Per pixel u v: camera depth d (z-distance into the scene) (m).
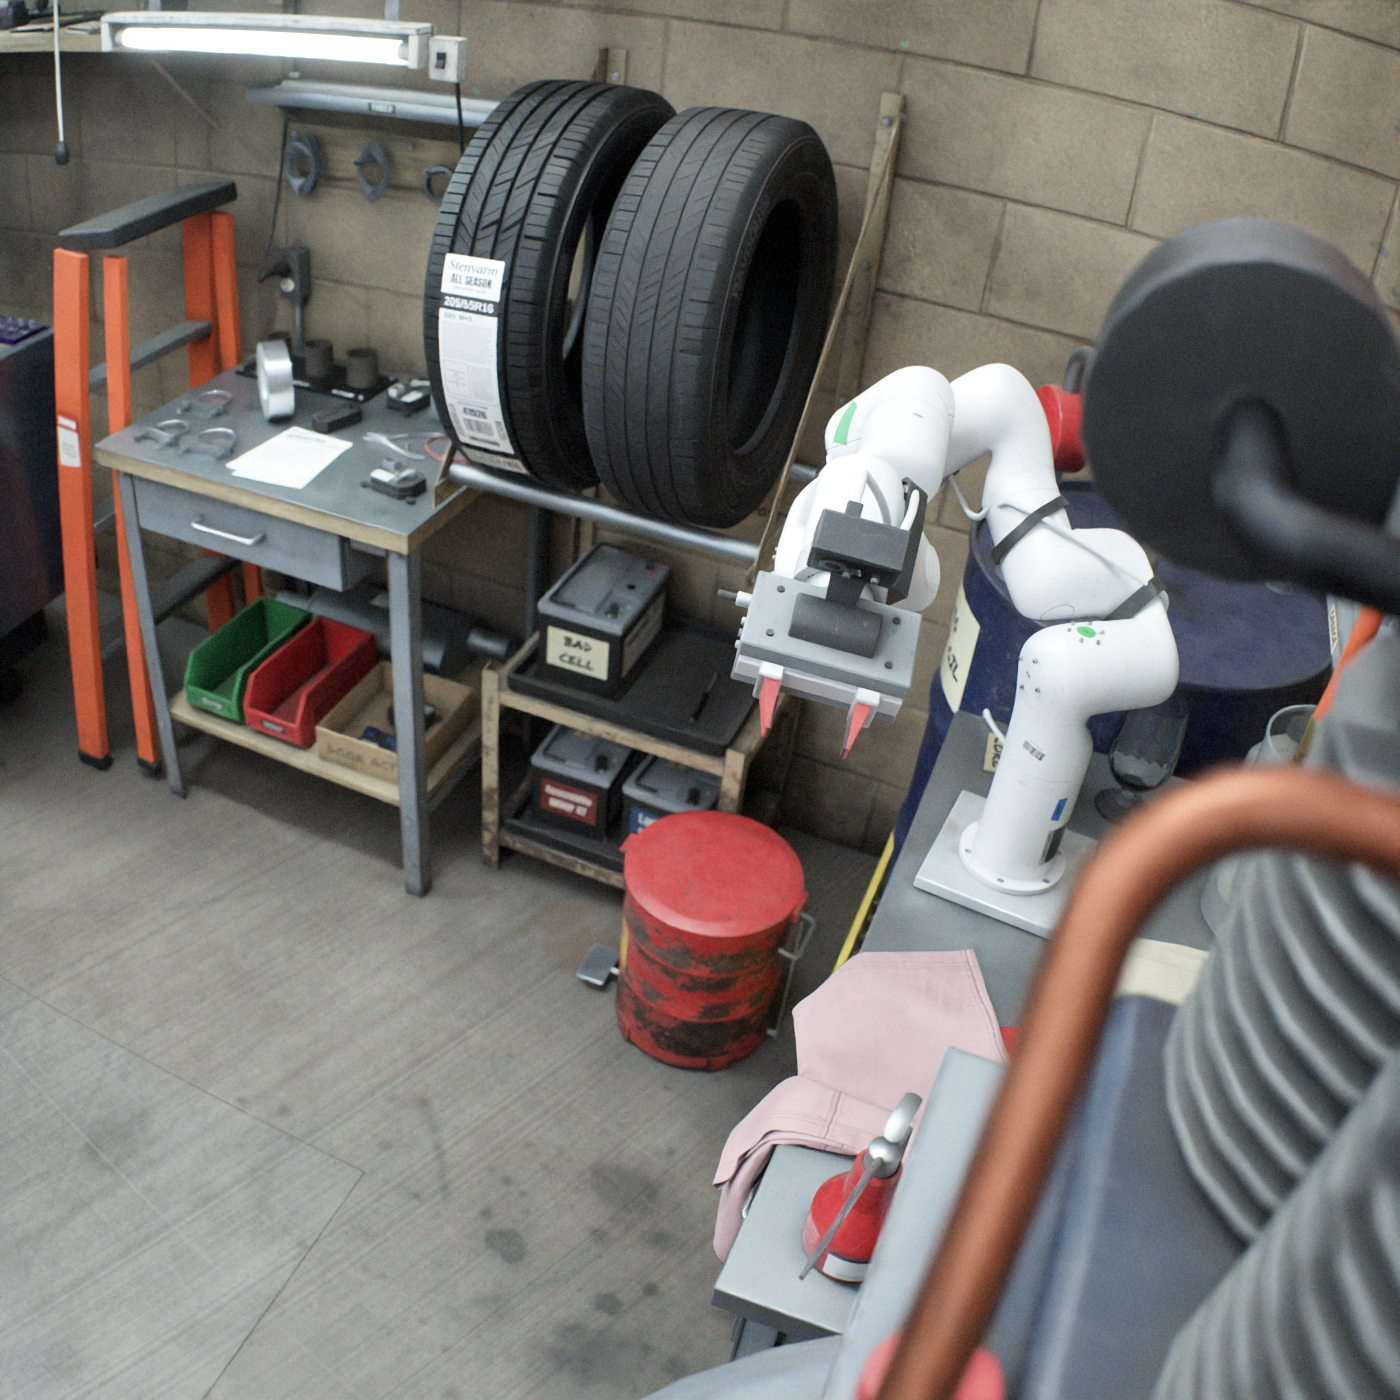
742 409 2.188
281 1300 1.835
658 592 2.451
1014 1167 0.234
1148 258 0.421
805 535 1.026
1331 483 0.387
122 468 2.234
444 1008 2.359
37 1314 1.730
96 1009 2.252
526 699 2.388
